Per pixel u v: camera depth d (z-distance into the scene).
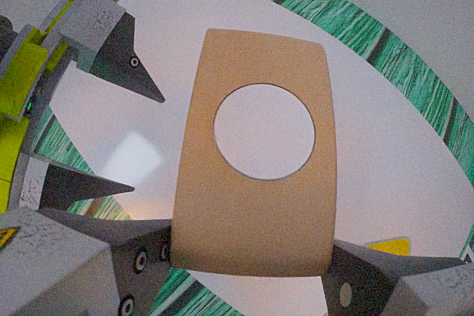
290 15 0.261
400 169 0.218
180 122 0.254
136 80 0.117
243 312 0.217
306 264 0.065
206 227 0.067
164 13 0.284
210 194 0.070
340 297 0.051
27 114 0.085
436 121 0.220
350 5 0.258
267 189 0.070
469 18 0.102
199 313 0.224
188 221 0.068
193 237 0.067
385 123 0.227
